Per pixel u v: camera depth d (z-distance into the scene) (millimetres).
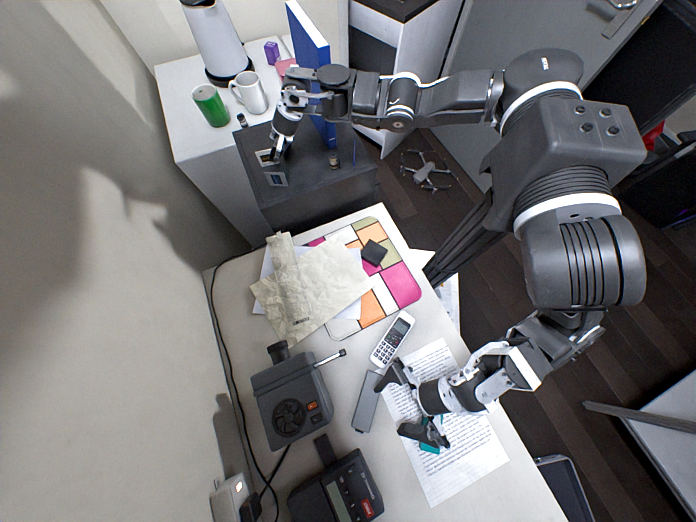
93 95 520
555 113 271
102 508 246
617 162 259
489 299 1450
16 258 263
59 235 322
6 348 225
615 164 261
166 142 817
